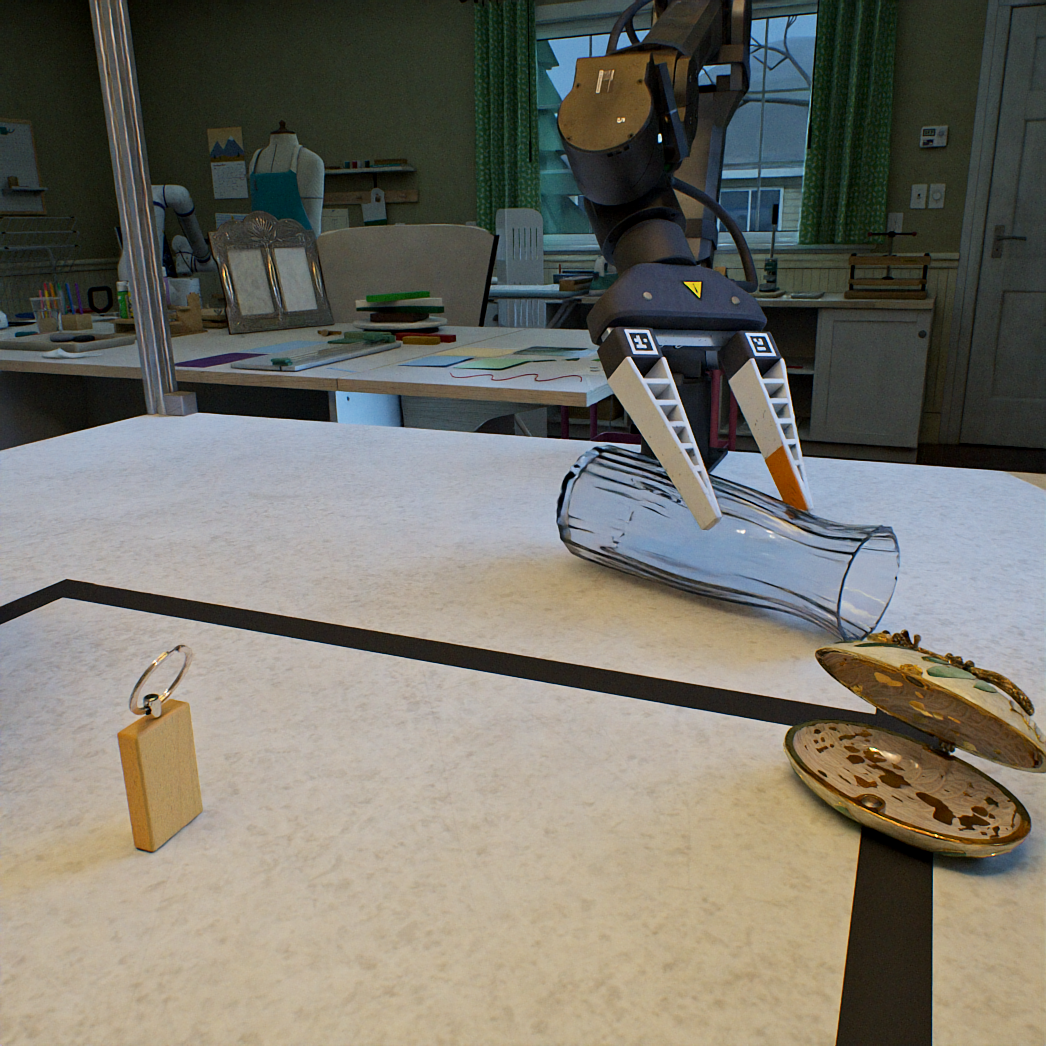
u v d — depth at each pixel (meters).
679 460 0.544
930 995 0.286
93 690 0.487
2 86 5.704
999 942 0.307
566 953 0.306
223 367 1.936
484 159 5.380
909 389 4.409
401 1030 0.278
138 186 1.131
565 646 0.528
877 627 0.544
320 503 0.810
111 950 0.311
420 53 5.466
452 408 2.001
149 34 6.173
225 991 0.293
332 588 0.619
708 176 0.872
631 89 0.565
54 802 0.392
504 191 5.440
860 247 4.775
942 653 0.510
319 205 4.107
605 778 0.402
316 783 0.402
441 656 0.518
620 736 0.434
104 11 1.071
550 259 5.472
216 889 0.339
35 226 6.006
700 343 0.609
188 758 0.371
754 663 0.503
